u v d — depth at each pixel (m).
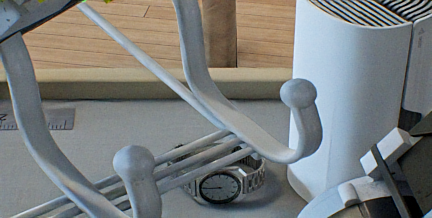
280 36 2.549
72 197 0.480
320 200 0.570
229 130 0.541
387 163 0.557
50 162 0.490
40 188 0.828
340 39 0.693
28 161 0.854
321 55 0.714
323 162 0.773
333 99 0.729
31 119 0.490
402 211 0.525
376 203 0.551
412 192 0.536
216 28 2.014
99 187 0.493
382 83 0.710
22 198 0.819
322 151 0.767
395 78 0.710
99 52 2.495
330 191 0.570
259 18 2.612
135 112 0.905
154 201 0.451
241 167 0.849
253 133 0.538
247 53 2.493
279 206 0.813
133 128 0.888
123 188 0.495
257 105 0.913
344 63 0.704
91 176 0.840
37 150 0.490
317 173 0.785
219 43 2.037
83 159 0.856
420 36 0.696
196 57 0.548
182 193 0.825
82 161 0.854
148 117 0.900
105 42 2.529
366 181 0.566
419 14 0.695
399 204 0.529
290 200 0.818
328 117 0.742
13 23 0.400
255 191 0.827
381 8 0.698
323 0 0.710
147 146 0.869
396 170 0.562
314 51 0.719
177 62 2.463
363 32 0.681
